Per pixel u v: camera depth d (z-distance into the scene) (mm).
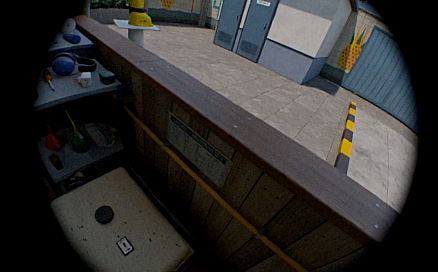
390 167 2927
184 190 790
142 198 706
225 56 4881
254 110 2735
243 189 521
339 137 2790
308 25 3922
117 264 495
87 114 991
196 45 5086
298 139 2396
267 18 4428
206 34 7010
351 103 4332
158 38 4760
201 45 5233
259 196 486
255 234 508
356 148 3152
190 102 520
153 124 744
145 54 748
